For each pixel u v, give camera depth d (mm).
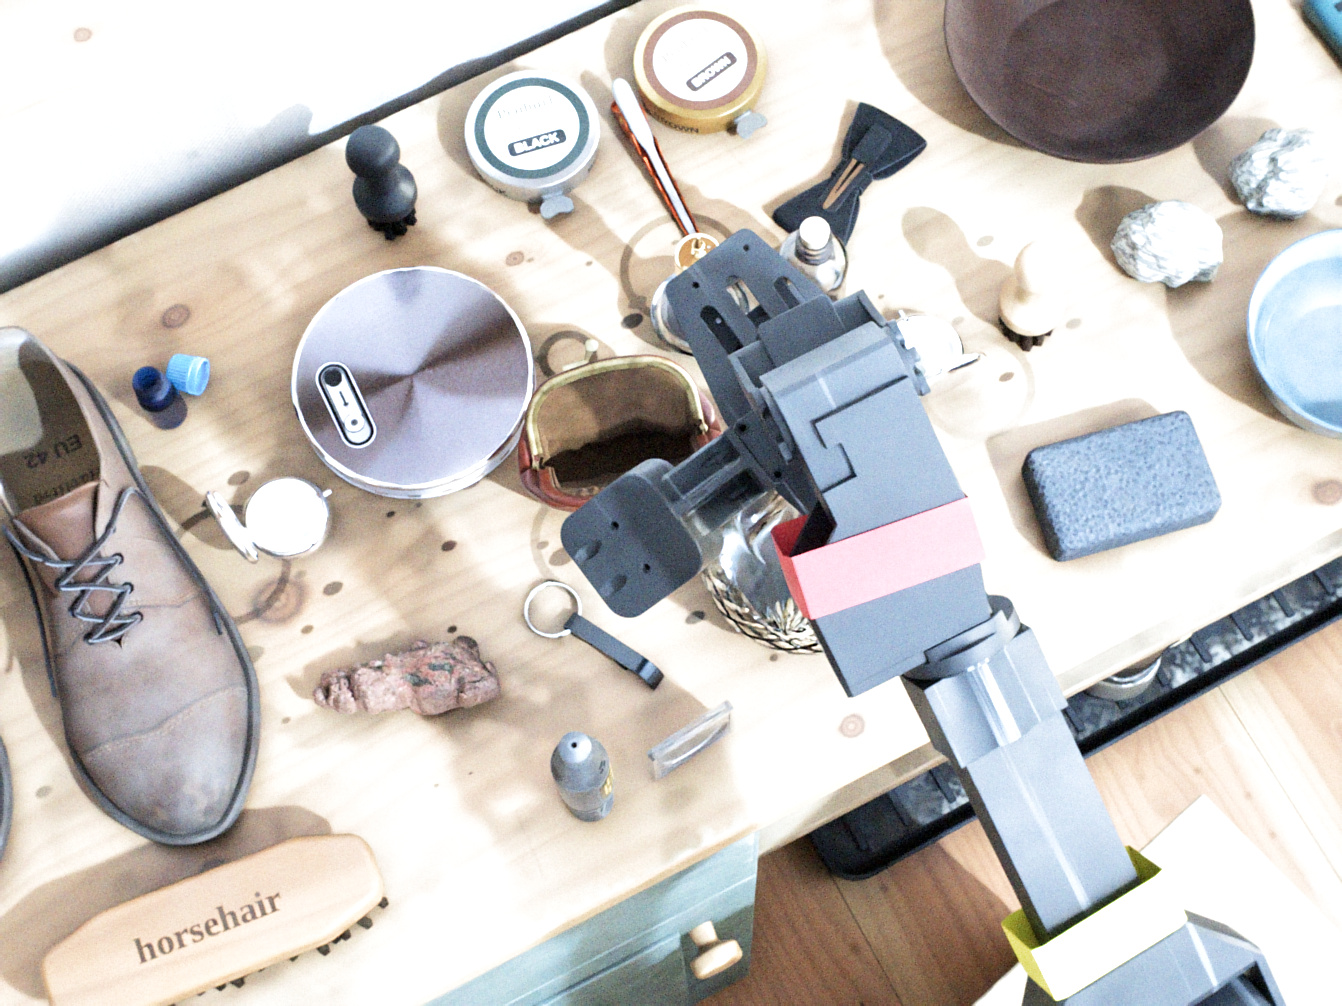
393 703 1141
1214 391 1210
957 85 1278
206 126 1237
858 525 728
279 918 1081
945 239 1245
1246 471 1194
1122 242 1215
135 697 1117
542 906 1123
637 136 1251
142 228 1299
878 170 1251
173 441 1215
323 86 1259
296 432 1215
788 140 1269
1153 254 1198
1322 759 1887
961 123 1270
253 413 1219
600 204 1258
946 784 1880
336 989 1112
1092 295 1231
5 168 1180
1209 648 1919
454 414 1192
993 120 1212
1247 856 1226
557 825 1137
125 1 857
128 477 1156
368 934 1121
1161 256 1196
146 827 1125
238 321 1238
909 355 730
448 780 1147
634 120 1252
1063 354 1219
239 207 1262
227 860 1135
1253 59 1279
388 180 1206
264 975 1115
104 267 1252
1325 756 1888
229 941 1077
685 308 839
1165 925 791
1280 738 1894
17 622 1181
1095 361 1218
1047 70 1278
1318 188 1212
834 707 1155
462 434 1188
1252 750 1891
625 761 1148
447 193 1262
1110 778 1886
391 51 1261
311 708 1161
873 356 717
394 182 1214
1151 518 1153
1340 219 1243
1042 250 1149
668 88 1254
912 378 725
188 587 1142
